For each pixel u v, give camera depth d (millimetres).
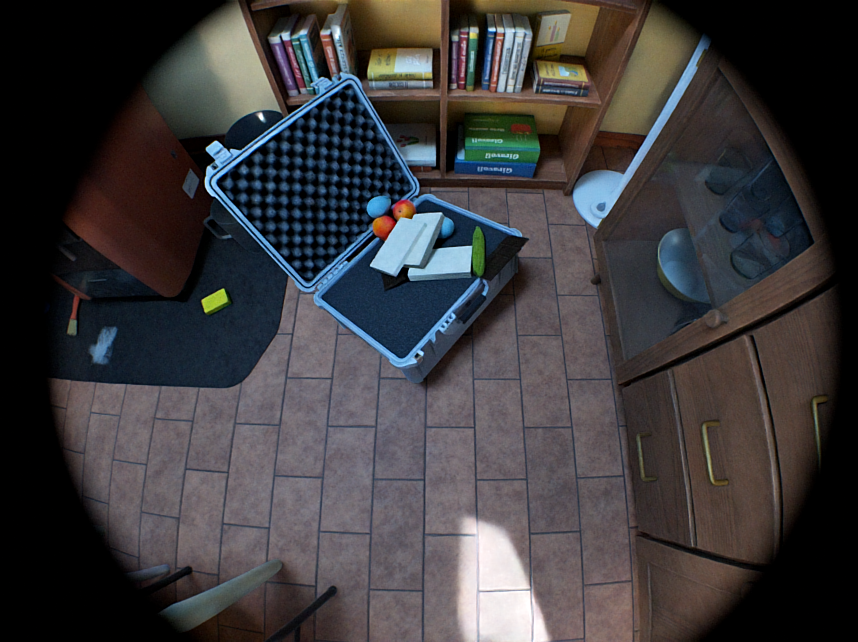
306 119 899
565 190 1324
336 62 886
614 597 887
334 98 920
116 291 1071
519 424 1053
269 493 976
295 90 961
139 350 1113
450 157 1331
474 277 945
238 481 985
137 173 868
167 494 963
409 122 1343
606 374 1107
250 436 1030
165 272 1040
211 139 1380
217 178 798
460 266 941
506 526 956
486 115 1259
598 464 1014
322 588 893
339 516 960
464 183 1334
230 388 1079
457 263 950
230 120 1312
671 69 1089
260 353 1115
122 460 992
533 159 1233
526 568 918
